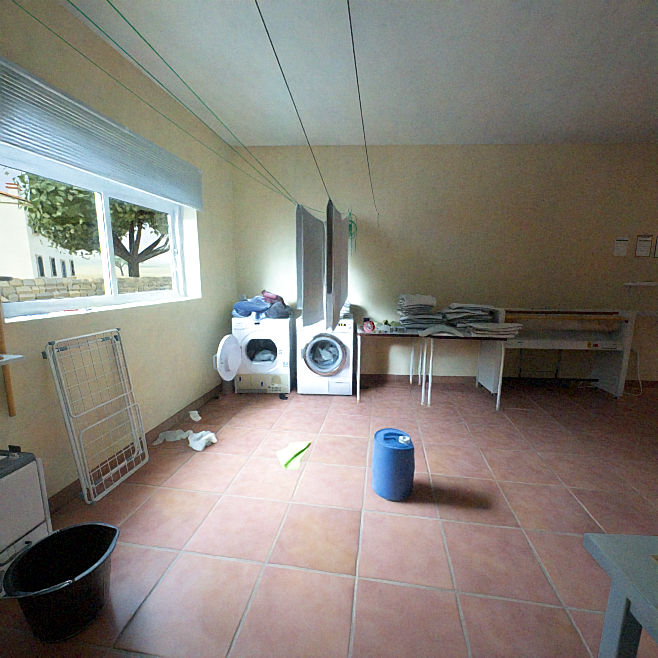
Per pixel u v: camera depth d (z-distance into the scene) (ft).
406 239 12.535
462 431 9.233
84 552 4.557
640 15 5.956
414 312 11.761
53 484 6.000
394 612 4.270
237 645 3.874
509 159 11.890
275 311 11.147
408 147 11.984
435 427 9.460
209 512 6.025
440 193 12.198
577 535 5.578
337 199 12.410
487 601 4.425
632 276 12.367
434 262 12.630
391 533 5.572
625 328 11.285
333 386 11.718
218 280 11.722
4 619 4.137
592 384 12.760
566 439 8.838
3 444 5.176
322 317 8.497
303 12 5.963
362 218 12.483
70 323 6.217
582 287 12.522
